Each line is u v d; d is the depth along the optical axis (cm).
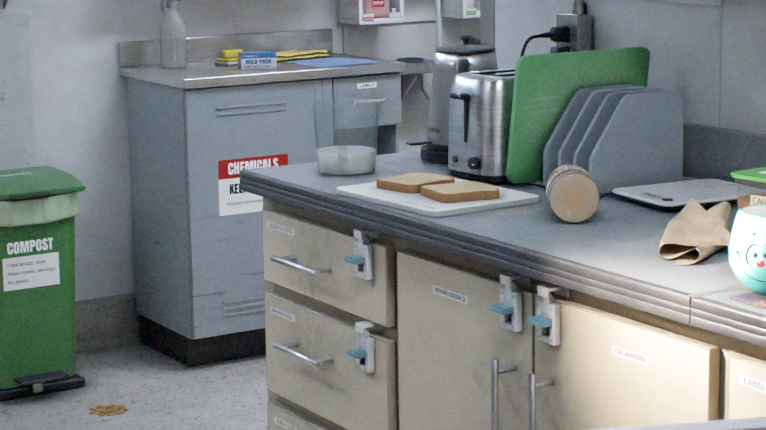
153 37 546.4
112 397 494.8
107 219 547.2
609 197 291.4
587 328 243.4
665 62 314.3
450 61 328.3
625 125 292.0
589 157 294.1
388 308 290.9
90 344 549.3
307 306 317.6
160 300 535.5
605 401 241.7
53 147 534.0
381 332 296.8
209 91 507.6
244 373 517.5
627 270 235.2
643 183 296.1
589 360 243.8
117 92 542.6
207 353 527.9
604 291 234.6
